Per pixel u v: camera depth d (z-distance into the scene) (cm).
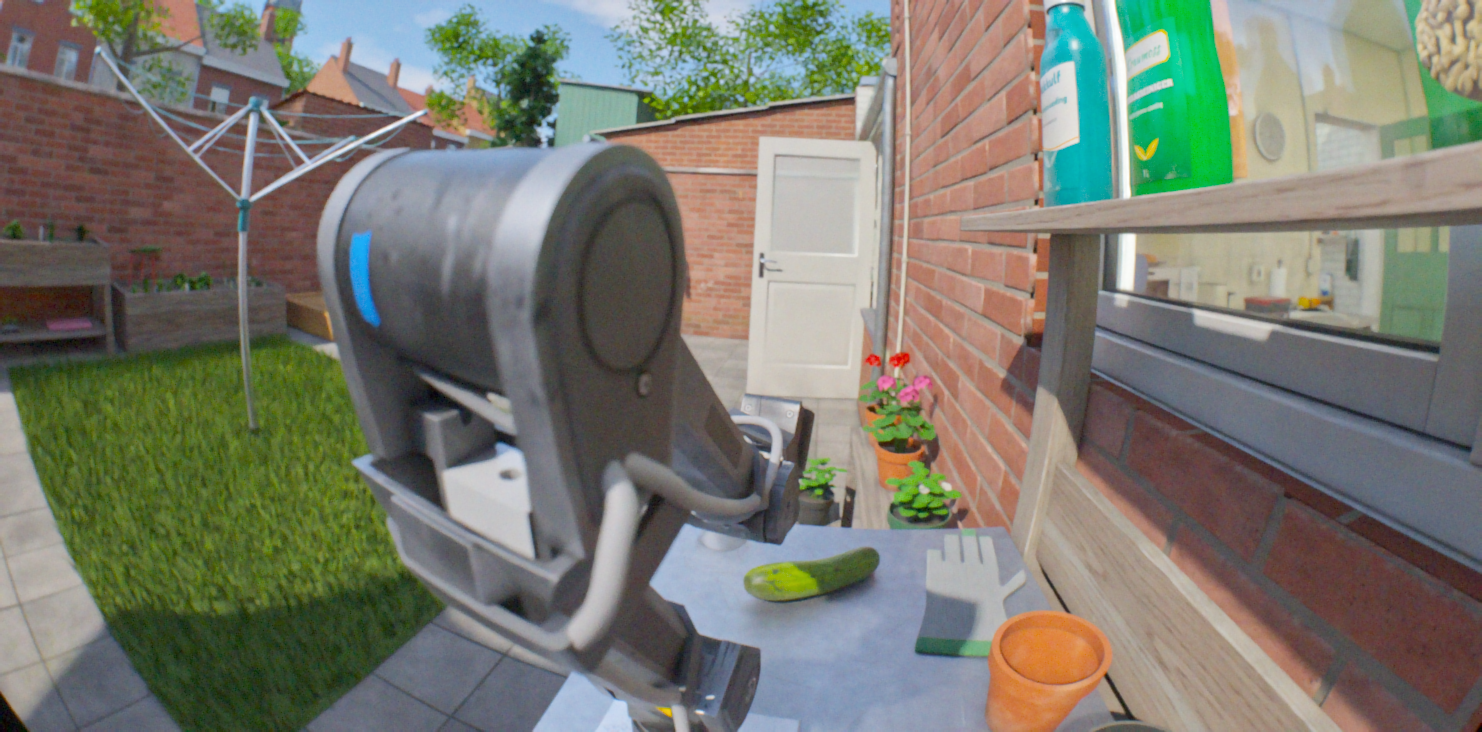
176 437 128.2
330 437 194.2
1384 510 10.8
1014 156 83.4
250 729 32.3
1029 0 76.7
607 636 9.2
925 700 28.5
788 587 43.3
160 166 242.6
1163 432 34.7
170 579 58.8
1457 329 9.6
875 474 124.9
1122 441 41.3
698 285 577.0
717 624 40.1
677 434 17.6
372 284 9.5
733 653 18.8
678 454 18.8
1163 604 23.7
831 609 42.8
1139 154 30.3
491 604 8.6
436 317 8.8
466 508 11.0
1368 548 9.7
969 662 32.5
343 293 10.2
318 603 87.4
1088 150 41.5
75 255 138.1
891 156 237.0
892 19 245.9
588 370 9.0
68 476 56.6
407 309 9.1
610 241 9.7
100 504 59.1
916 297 169.2
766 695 30.4
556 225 8.4
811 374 369.3
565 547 8.8
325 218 10.4
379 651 80.8
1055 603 40.9
